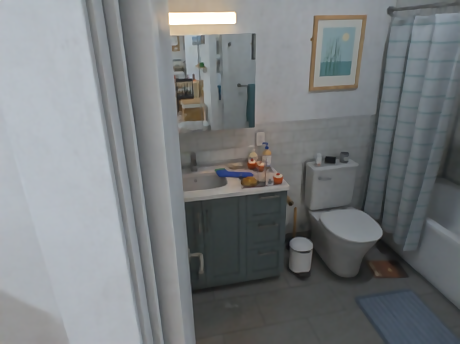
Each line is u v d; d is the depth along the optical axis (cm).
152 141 42.0
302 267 266.8
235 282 263.1
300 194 296.8
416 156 232.6
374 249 300.7
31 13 22.4
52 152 26.1
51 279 30.3
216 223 231.4
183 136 254.0
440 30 201.4
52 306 33.4
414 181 239.3
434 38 204.3
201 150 261.4
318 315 232.5
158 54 42.4
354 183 282.5
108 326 33.7
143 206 37.1
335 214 270.0
